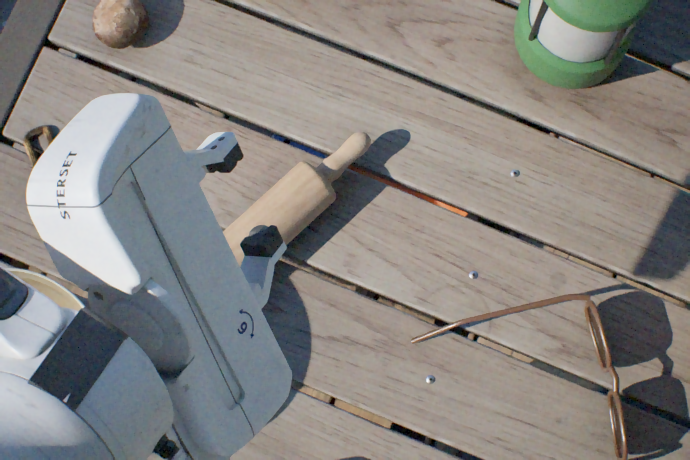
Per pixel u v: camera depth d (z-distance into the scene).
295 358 1.076
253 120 1.114
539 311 1.080
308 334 1.080
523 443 1.060
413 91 1.115
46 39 1.134
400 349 1.076
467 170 1.102
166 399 0.627
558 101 1.112
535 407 1.066
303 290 1.086
